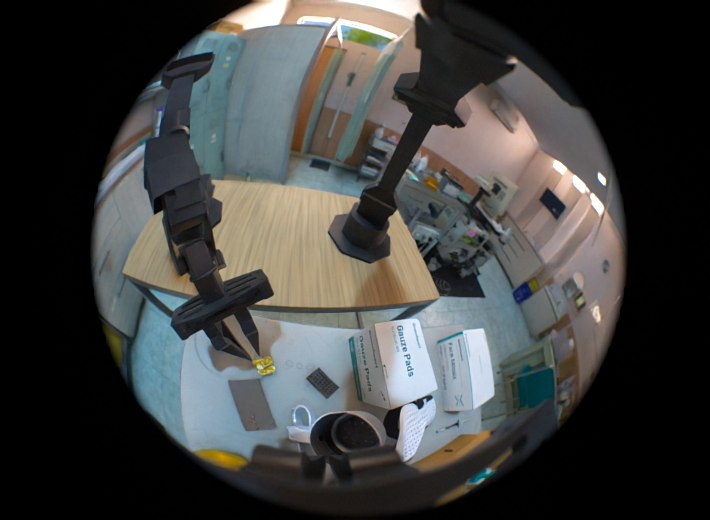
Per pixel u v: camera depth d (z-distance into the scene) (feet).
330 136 7.670
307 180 6.872
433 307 4.693
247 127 3.589
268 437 0.360
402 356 0.625
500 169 8.787
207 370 0.462
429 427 0.612
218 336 0.424
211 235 0.436
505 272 9.245
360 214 1.508
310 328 0.913
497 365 3.775
